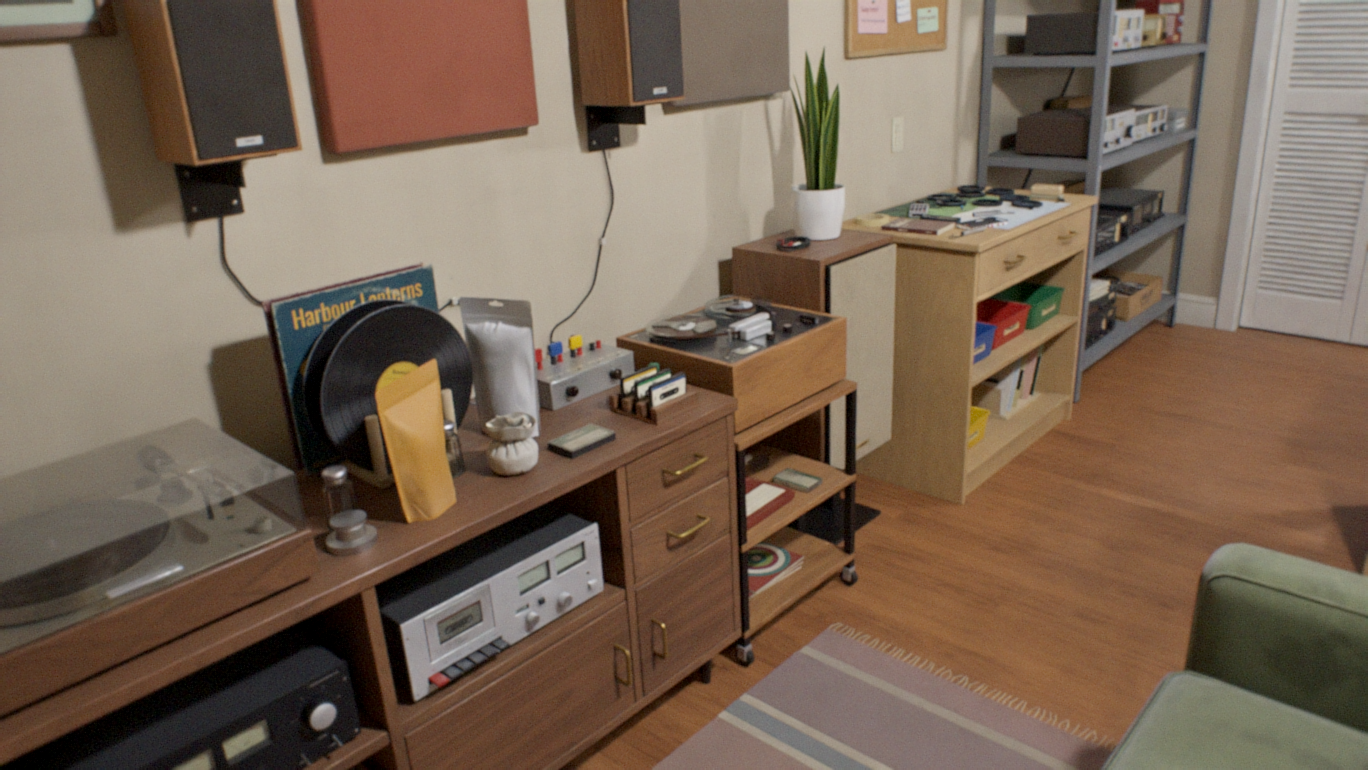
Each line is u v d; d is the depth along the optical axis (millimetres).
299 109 1722
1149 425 3458
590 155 2254
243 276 1709
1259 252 4275
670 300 2561
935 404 2928
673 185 2481
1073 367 3465
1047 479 3102
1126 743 1406
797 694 2166
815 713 2103
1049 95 4070
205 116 1424
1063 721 2039
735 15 2457
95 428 1575
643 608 1913
